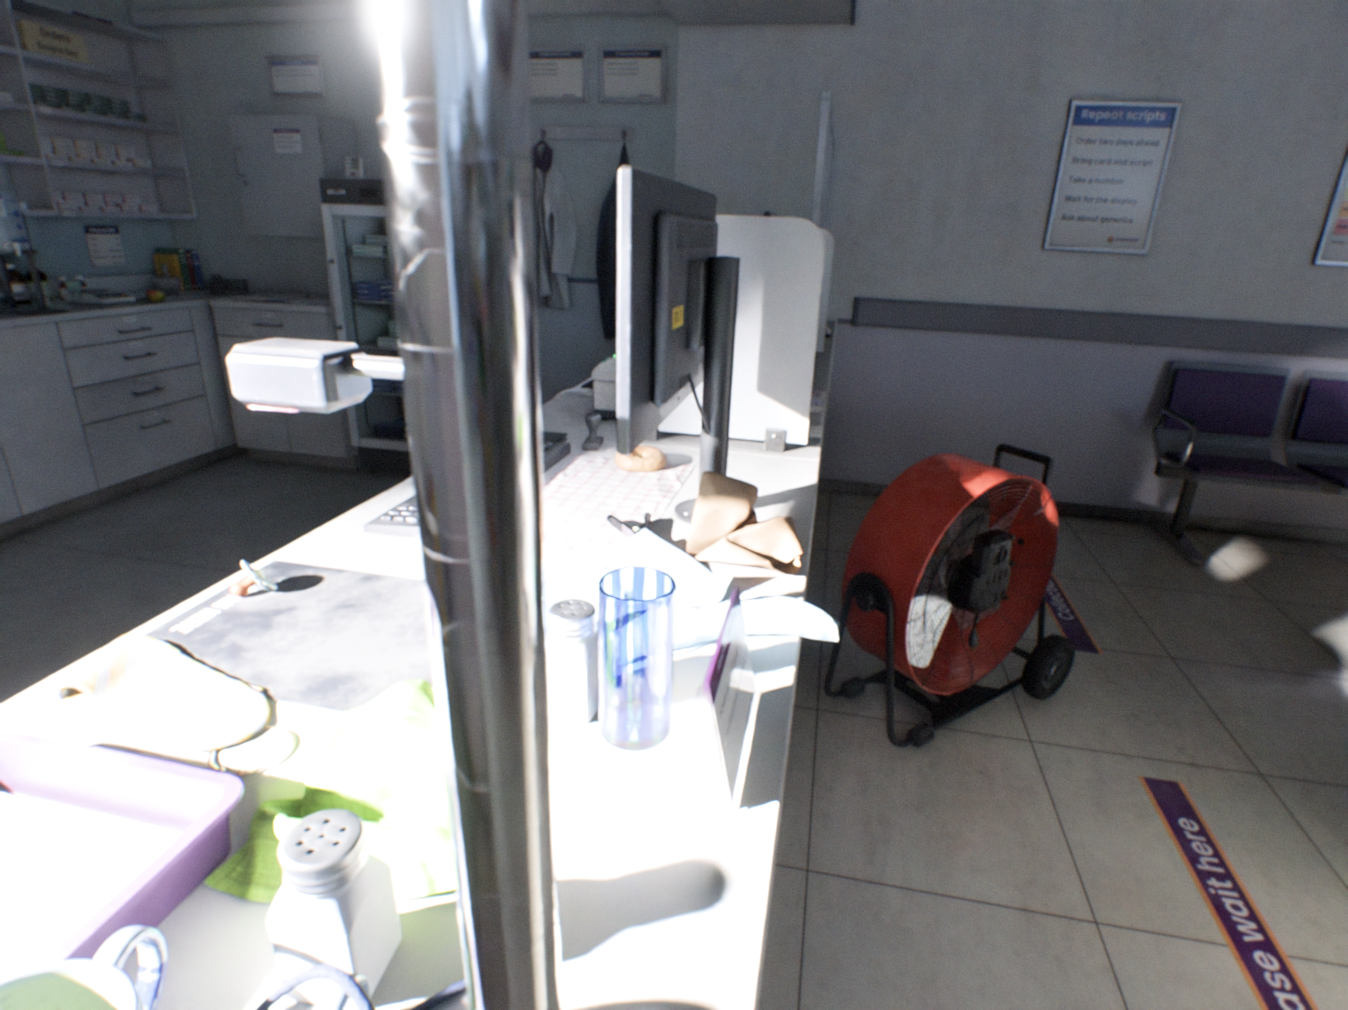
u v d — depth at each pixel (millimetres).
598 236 3692
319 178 3418
